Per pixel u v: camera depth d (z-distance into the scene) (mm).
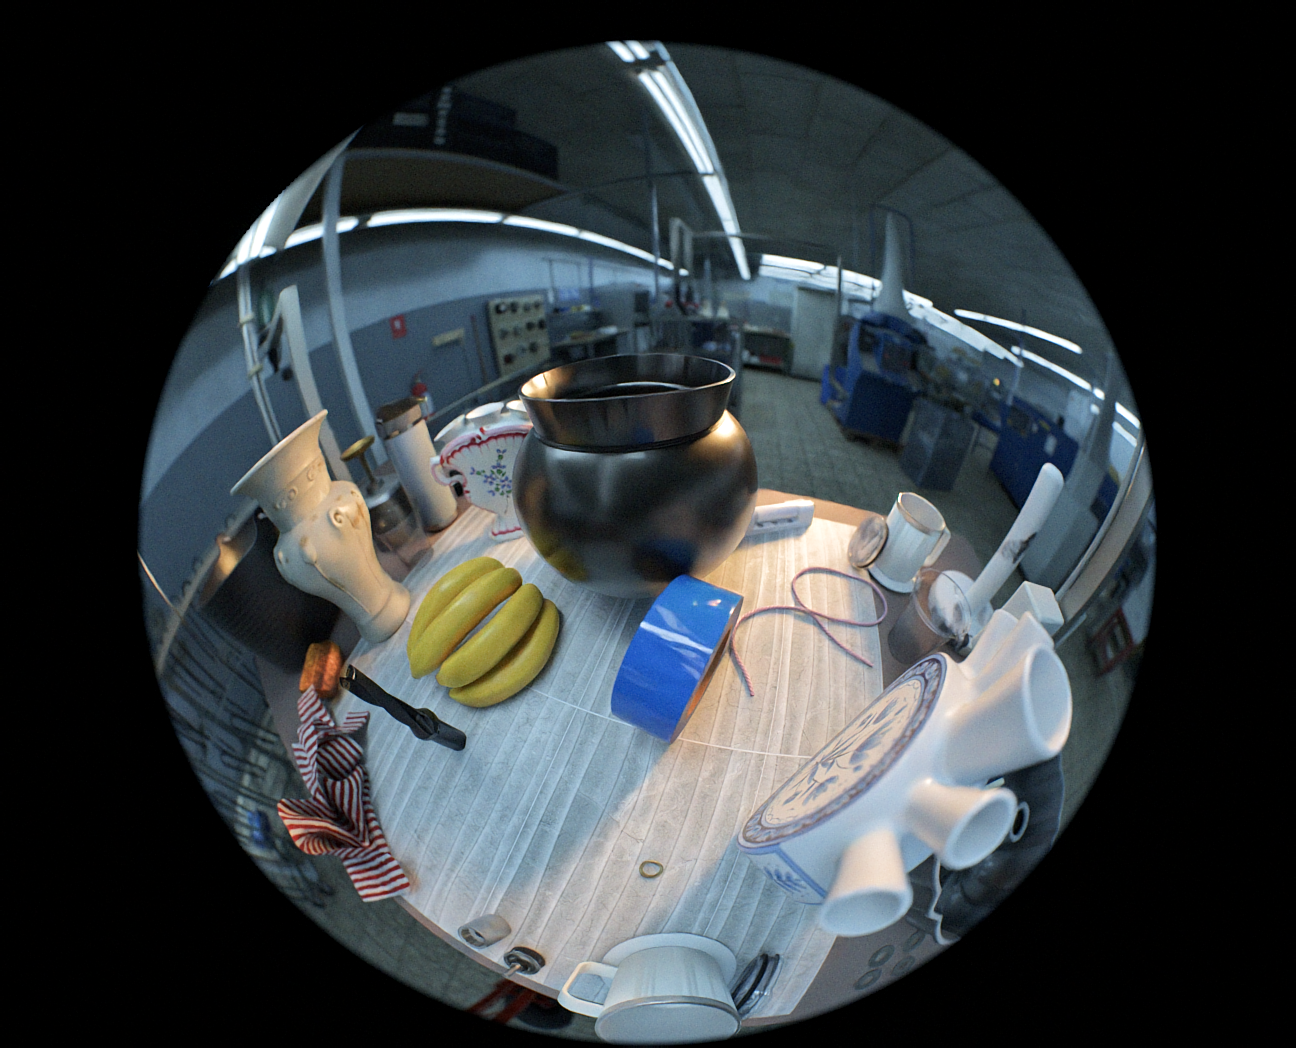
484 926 65
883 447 2770
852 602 335
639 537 218
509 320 2612
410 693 264
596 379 317
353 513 236
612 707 197
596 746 241
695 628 186
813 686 266
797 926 75
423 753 213
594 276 3886
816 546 411
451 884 105
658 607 199
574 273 3396
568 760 230
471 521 498
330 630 316
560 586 385
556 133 730
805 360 4641
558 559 248
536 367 1362
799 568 384
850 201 1541
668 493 211
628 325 4411
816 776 142
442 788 188
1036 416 1214
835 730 226
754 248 6003
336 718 211
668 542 223
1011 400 1655
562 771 221
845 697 250
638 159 1478
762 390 4088
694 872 144
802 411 3443
